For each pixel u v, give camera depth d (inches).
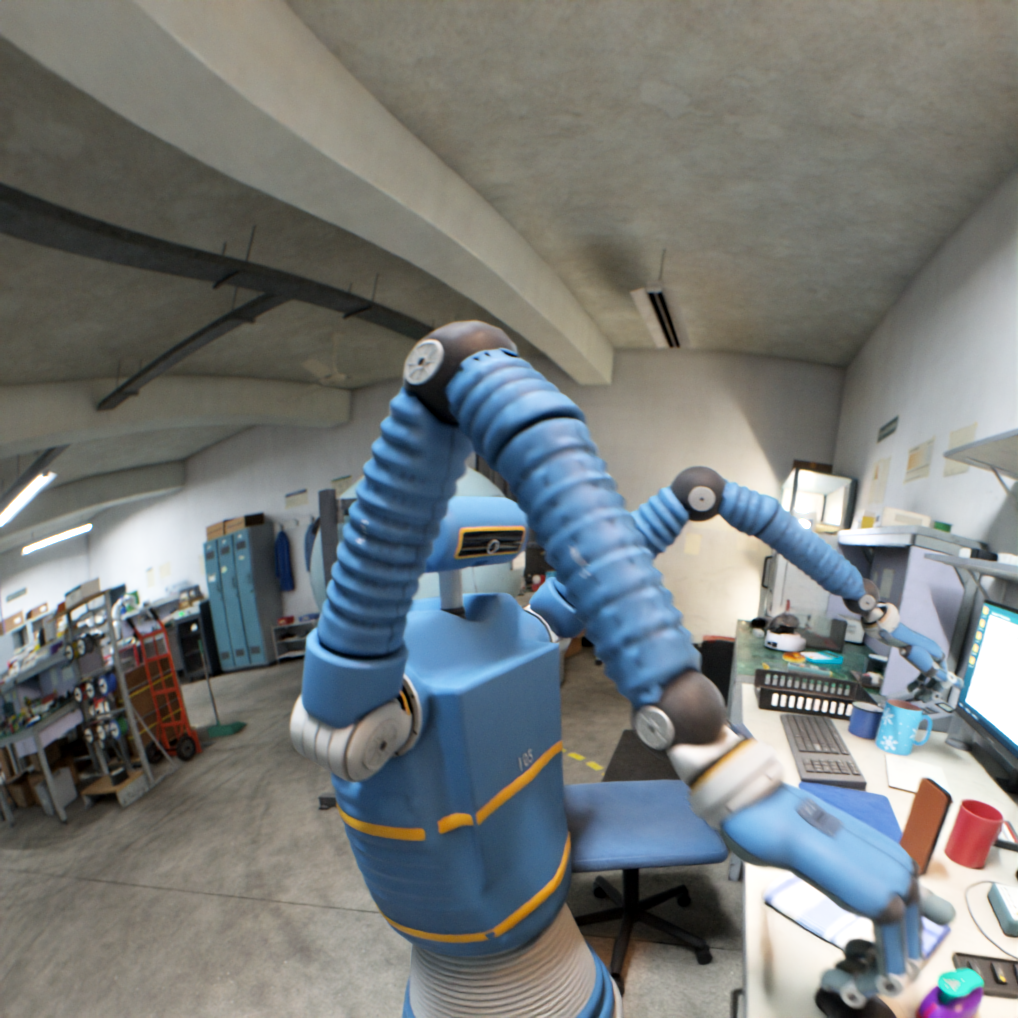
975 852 34.34
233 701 153.44
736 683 69.67
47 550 101.22
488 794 32.11
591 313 98.35
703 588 195.58
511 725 32.84
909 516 69.45
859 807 40.03
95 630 142.25
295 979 58.36
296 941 63.44
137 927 60.41
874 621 41.68
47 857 71.32
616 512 13.96
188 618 166.78
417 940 36.57
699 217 47.23
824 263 62.85
